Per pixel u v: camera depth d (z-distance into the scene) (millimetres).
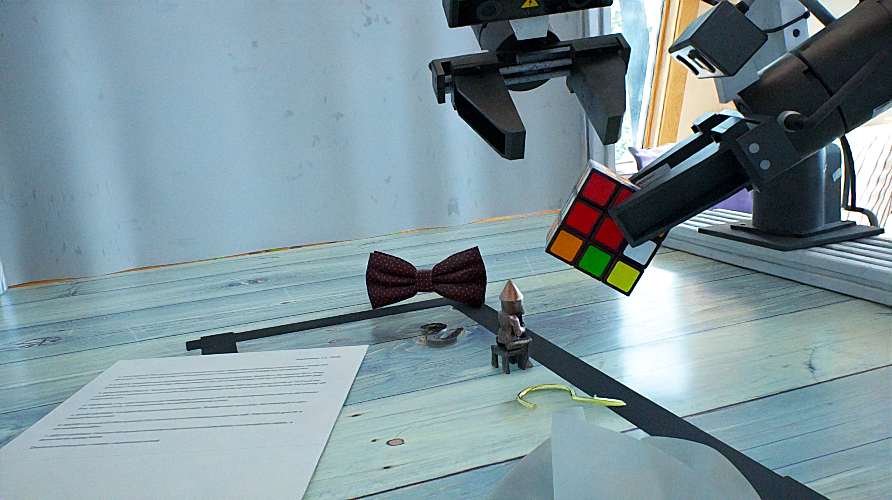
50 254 1035
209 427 512
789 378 524
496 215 1254
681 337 621
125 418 538
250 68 1081
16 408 581
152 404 560
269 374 603
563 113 1253
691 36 395
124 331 765
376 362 619
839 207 816
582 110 1238
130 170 1049
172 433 507
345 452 466
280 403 543
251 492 422
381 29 1128
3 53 976
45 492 440
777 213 794
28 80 985
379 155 1156
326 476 439
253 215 1117
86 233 1030
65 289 975
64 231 1027
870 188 2497
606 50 579
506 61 589
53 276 1041
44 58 981
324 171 1134
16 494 441
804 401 487
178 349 693
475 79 564
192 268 1042
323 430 493
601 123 547
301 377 591
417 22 1141
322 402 539
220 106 1072
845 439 434
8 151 1000
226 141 1083
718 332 626
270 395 559
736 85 441
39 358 699
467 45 1180
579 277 834
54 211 1022
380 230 1173
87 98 1010
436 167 1186
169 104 1045
